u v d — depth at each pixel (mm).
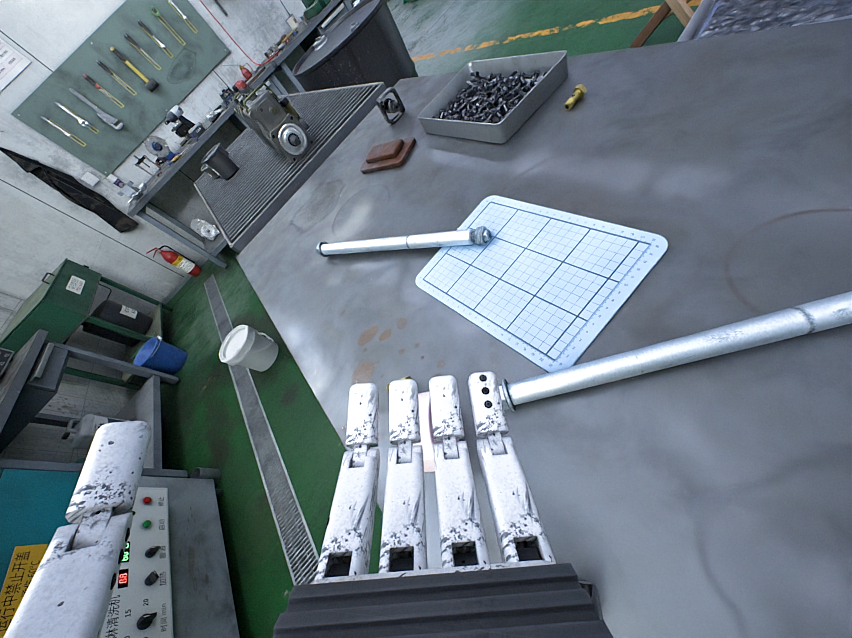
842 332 201
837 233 227
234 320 2489
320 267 571
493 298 345
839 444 180
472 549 97
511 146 465
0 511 948
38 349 1729
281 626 66
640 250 289
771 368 210
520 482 109
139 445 102
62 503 1072
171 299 3521
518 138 466
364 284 480
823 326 195
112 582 78
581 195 357
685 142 324
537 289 323
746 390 211
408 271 443
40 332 1831
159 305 3182
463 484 111
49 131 2462
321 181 772
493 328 326
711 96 336
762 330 204
